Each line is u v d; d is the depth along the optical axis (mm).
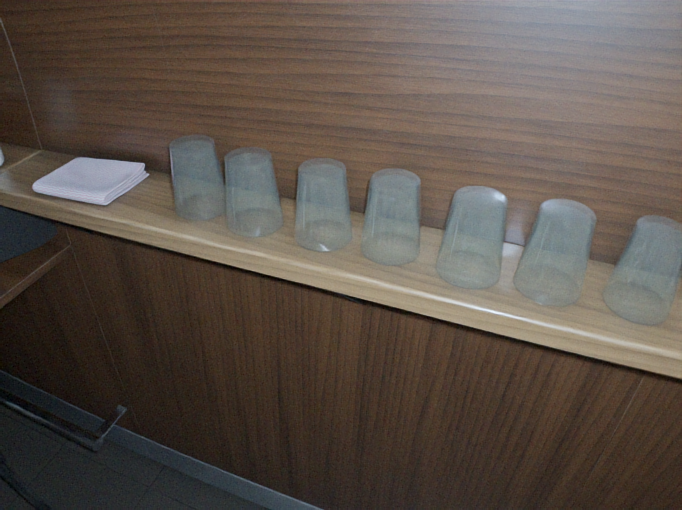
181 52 616
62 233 913
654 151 478
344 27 527
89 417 1320
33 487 1221
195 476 1261
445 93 527
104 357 1106
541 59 474
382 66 535
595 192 524
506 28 471
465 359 715
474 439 800
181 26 596
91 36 651
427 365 749
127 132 720
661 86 445
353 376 825
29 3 659
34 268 860
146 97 673
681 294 516
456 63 506
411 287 526
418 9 491
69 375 1234
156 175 732
